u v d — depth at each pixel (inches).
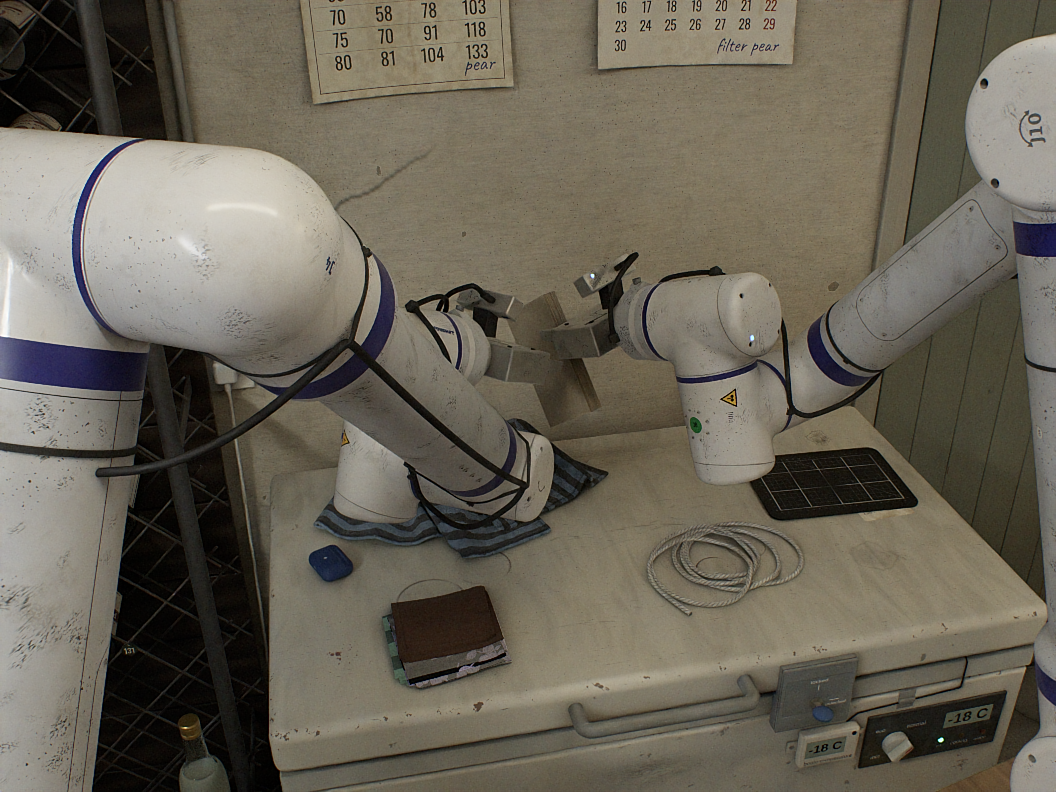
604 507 63.66
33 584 26.62
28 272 25.91
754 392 49.47
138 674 75.31
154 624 73.56
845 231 72.48
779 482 65.55
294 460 72.04
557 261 69.07
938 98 69.19
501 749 51.61
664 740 53.76
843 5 64.88
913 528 61.30
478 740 50.54
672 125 66.29
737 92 66.14
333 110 61.56
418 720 49.11
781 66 65.93
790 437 70.59
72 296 25.89
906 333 46.17
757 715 54.63
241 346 25.66
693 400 49.70
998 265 41.49
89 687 28.40
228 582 73.18
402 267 67.08
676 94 65.39
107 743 77.72
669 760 54.57
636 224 68.99
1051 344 33.21
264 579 76.08
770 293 48.32
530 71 62.91
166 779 80.58
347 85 60.69
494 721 50.07
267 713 79.50
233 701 65.37
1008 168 32.03
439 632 52.95
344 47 59.74
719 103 66.24
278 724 48.46
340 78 60.41
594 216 68.12
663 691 51.48
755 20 63.87
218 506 70.17
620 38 62.54
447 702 49.62
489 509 45.97
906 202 71.80
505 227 67.24
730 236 70.84
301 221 24.94
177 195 24.37
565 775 53.46
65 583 27.15
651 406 75.99
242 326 24.99
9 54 46.51
